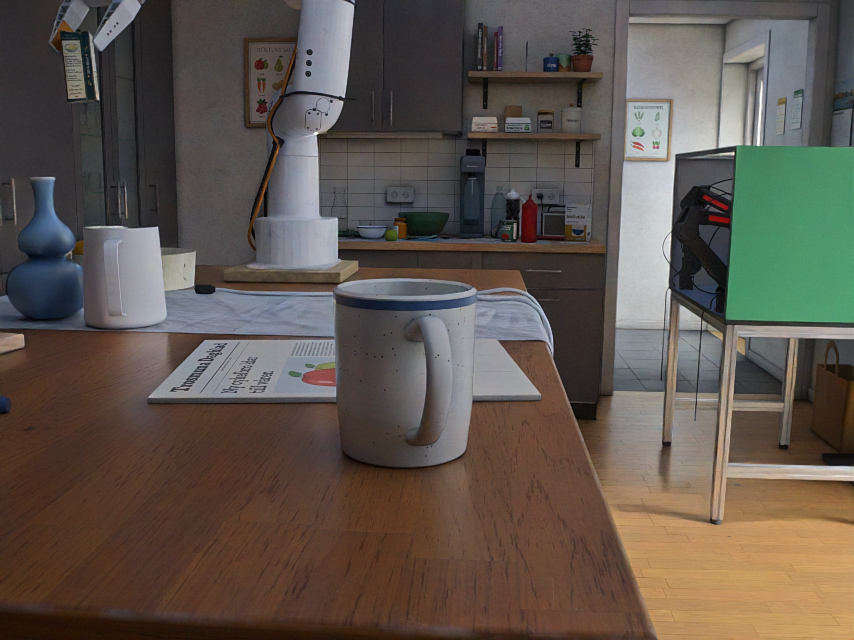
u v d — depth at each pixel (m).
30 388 0.616
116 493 0.413
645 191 6.666
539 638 0.290
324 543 0.361
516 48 4.445
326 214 4.657
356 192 4.625
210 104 4.605
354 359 0.451
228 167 4.657
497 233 4.333
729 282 2.774
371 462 0.458
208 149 4.648
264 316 0.944
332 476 0.442
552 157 4.521
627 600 0.313
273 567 0.337
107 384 0.631
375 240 4.148
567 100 4.472
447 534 0.371
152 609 0.302
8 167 2.998
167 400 0.579
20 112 3.065
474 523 0.384
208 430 0.520
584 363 4.118
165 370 0.680
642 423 4.175
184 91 4.602
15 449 0.477
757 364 5.520
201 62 4.569
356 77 4.185
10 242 3.026
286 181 1.279
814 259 2.737
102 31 1.055
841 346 4.236
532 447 0.494
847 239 2.717
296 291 1.162
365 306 0.440
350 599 0.312
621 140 4.477
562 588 0.322
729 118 6.497
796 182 2.701
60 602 0.305
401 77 4.170
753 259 2.754
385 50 4.153
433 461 0.458
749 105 6.414
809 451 3.744
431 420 0.422
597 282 4.047
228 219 4.707
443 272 1.415
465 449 0.481
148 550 0.350
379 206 4.629
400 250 4.086
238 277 1.257
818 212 2.711
